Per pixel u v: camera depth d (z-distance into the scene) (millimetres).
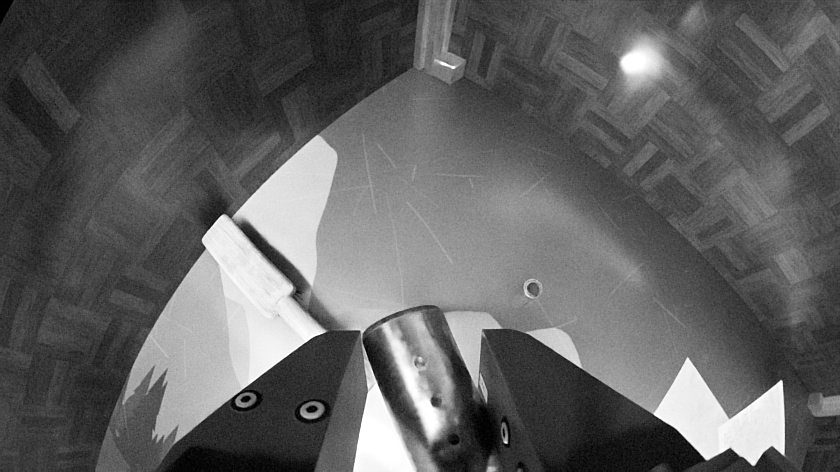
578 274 376
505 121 432
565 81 362
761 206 302
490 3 310
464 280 343
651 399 346
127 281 178
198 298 267
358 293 314
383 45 339
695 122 292
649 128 343
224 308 273
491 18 331
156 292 228
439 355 88
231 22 143
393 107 400
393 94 408
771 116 211
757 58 176
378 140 377
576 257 383
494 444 82
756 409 380
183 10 94
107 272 148
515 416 63
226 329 267
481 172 392
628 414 60
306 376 66
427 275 336
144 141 137
